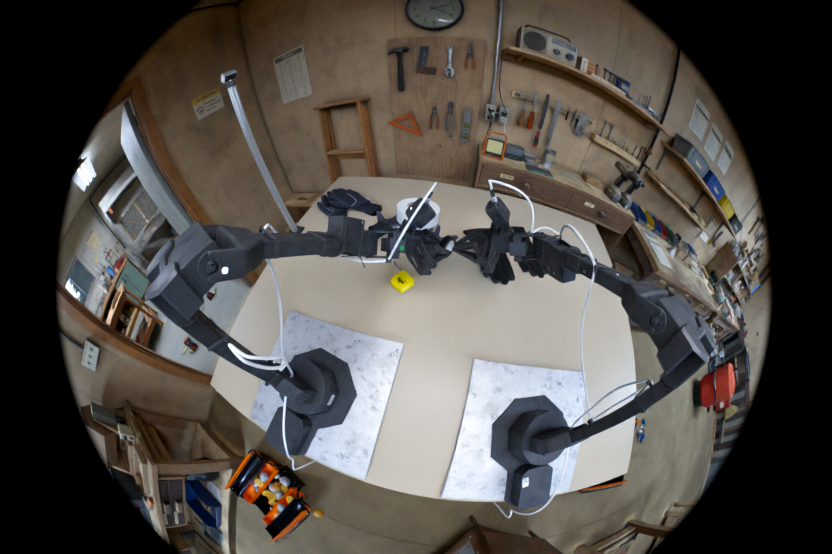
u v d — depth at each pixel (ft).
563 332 1.632
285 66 2.042
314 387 1.170
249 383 1.395
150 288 0.206
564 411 1.198
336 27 1.402
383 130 3.561
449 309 1.817
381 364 1.522
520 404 1.269
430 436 1.245
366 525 2.031
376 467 1.102
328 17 1.141
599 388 1.272
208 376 3.287
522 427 1.038
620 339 1.502
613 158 2.294
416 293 1.913
